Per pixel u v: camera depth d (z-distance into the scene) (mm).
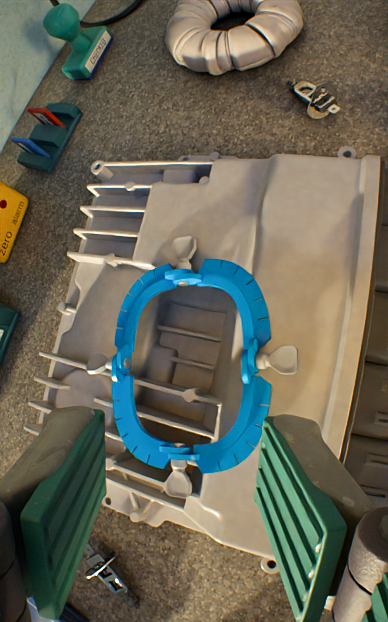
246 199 197
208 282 186
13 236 297
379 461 144
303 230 177
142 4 320
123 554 216
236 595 187
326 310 166
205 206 204
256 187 196
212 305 214
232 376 176
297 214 179
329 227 172
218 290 214
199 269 191
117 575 203
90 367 198
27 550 51
